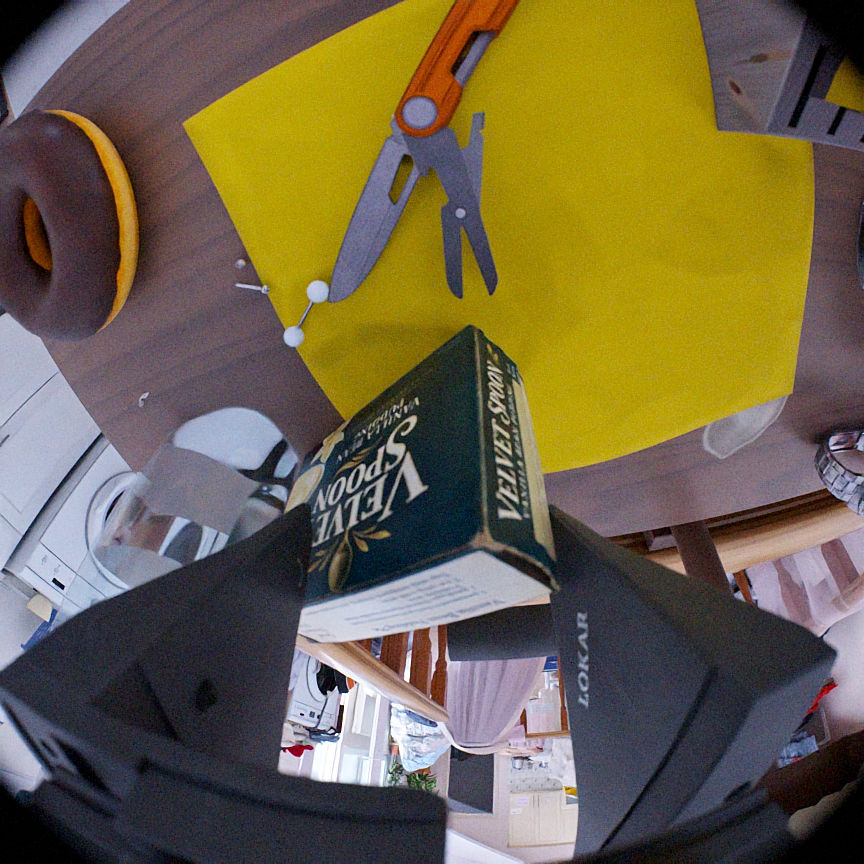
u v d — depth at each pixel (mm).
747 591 925
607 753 51
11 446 714
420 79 73
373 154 97
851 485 123
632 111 79
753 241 97
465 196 96
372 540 91
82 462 1007
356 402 161
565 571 83
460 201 97
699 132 78
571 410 156
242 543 71
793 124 50
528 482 92
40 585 665
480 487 76
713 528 267
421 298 129
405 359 146
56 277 85
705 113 73
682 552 220
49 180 63
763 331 119
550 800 3644
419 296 129
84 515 897
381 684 592
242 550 68
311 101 85
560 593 85
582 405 154
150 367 156
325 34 71
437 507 81
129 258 103
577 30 65
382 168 96
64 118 59
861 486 119
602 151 90
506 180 100
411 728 3854
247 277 127
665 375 140
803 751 850
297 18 66
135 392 167
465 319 134
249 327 141
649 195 96
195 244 117
